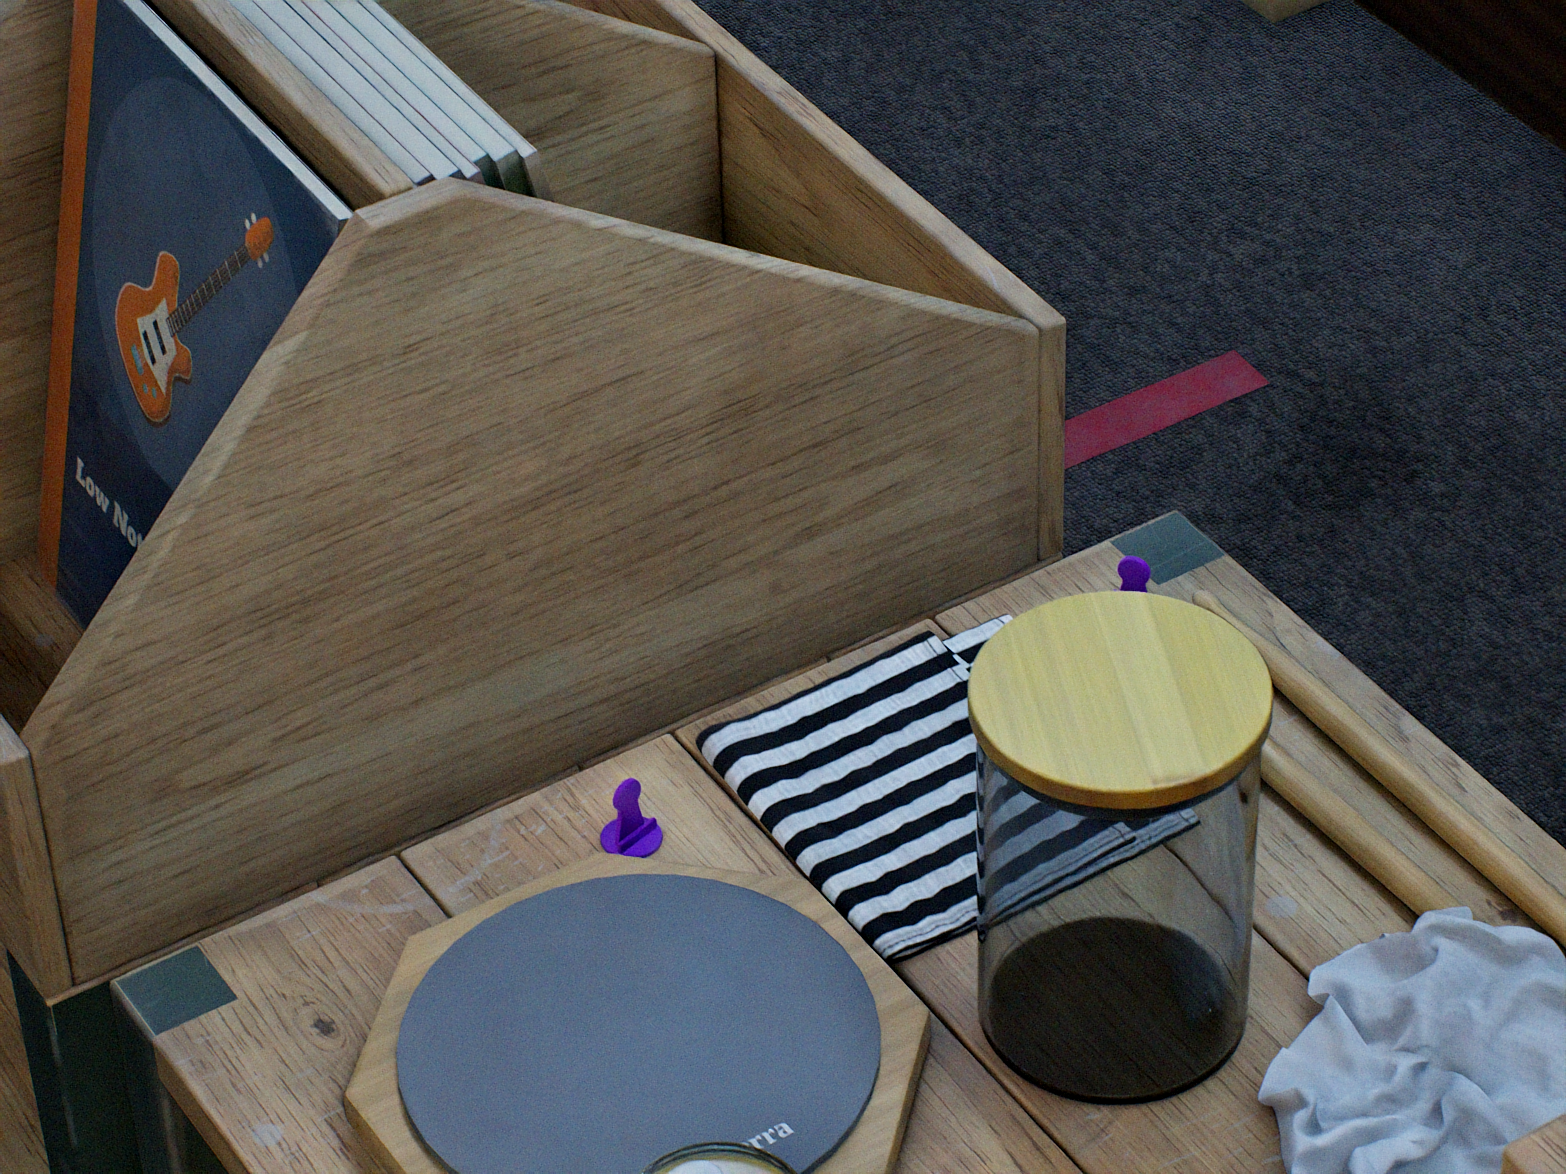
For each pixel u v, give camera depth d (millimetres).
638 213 2082
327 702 1770
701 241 1756
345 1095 1597
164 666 1711
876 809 1722
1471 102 3577
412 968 1644
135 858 1759
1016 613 1816
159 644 1703
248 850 1791
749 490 1837
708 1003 1618
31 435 1956
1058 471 1937
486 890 1701
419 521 1743
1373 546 3152
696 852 1713
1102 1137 1592
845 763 1743
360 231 1650
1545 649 3060
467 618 1787
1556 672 3042
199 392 1799
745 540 1852
